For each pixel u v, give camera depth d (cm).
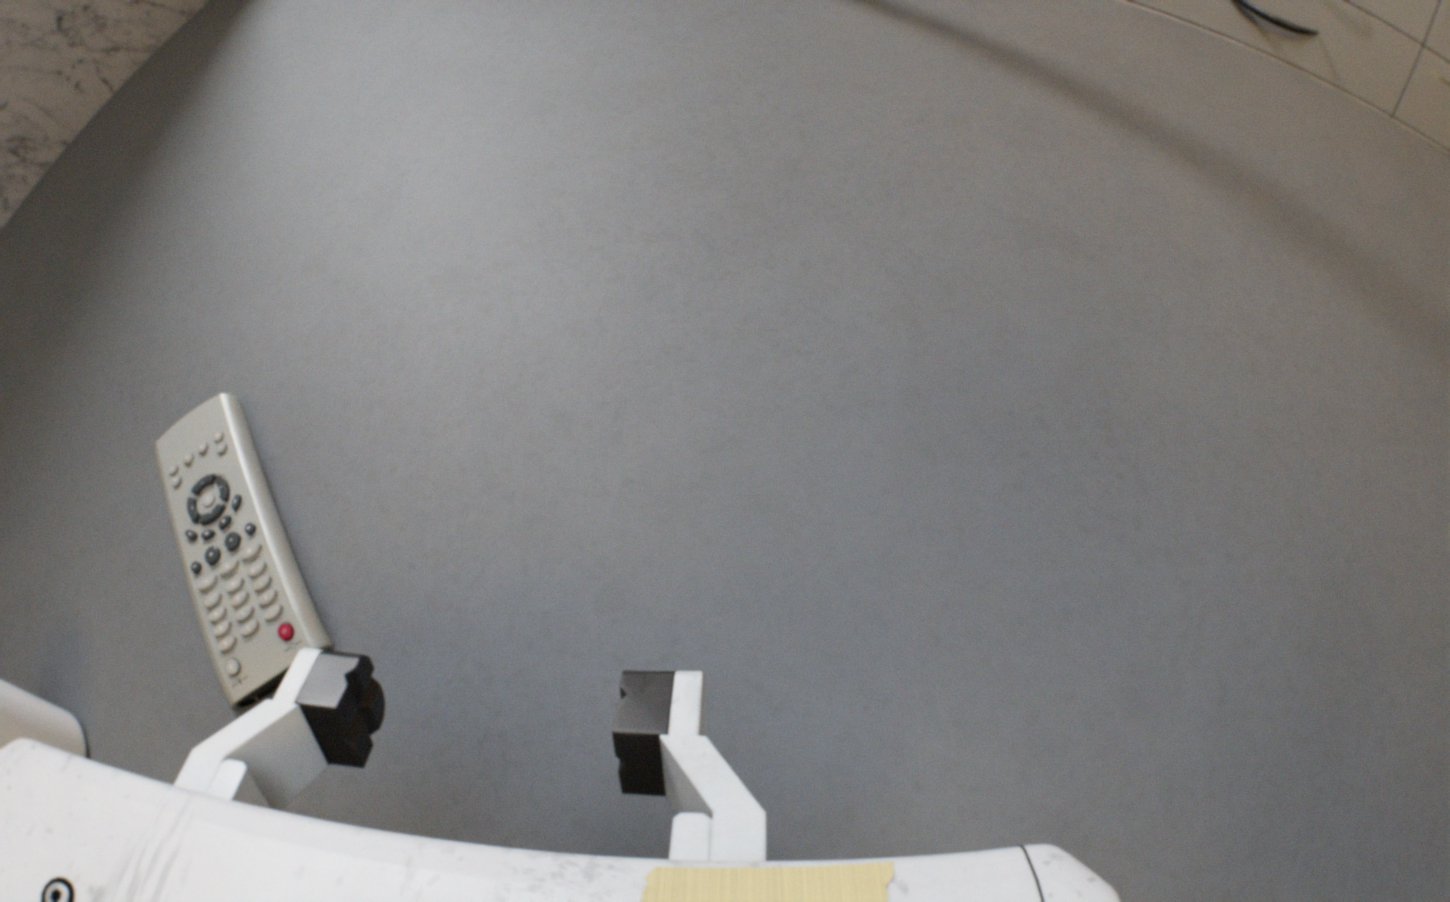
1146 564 30.5
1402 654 26.7
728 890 9.9
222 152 49.7
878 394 35.3
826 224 40.1
